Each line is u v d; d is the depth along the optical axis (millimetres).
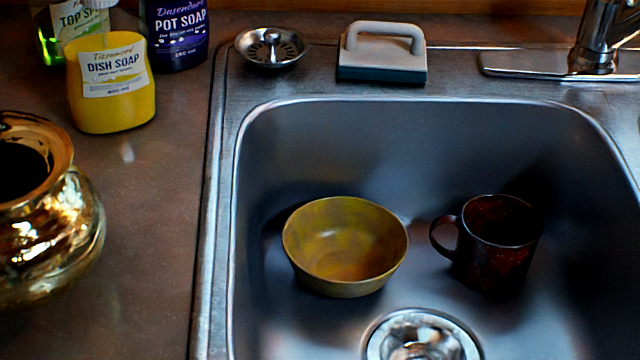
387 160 995
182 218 789
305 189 1011
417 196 1029
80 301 709
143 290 721
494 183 1023
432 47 1025
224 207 797
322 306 951
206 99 930
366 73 957
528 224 986
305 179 1002
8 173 740
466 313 955
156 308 707
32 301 643
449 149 990
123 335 685
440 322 945
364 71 956
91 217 667
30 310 699
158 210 796
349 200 1004
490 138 983
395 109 953
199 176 834
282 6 1079
